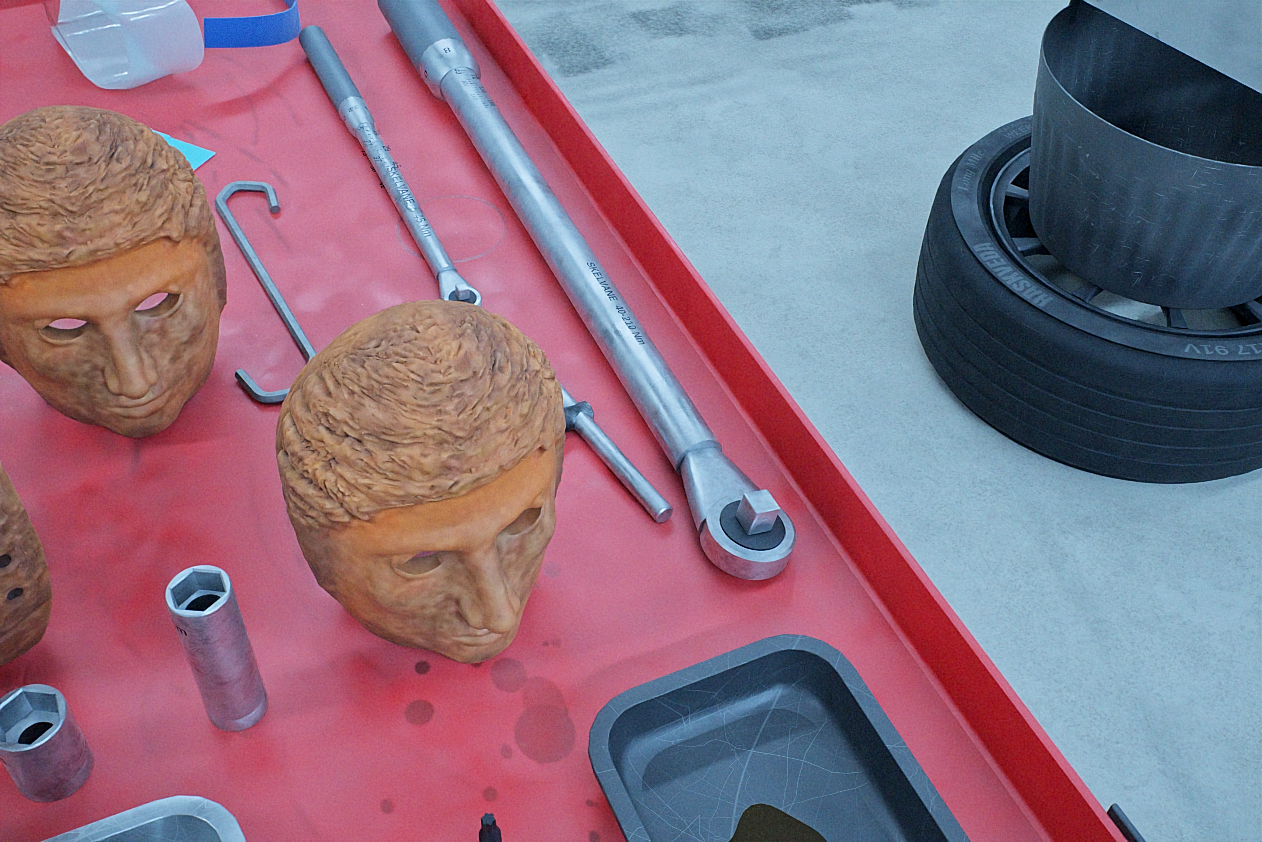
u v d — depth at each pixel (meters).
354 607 0.519
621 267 0.730
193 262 0.590
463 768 0.510
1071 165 1.659
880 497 1.765
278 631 0.553
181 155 0.586
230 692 0.500
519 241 0.744
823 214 2.207
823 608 0.569
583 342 0.685
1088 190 1.655
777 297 2.052
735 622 0.563
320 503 0.464
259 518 0.596
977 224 1.814
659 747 0.517
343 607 0.563
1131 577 1.681
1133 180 1.588
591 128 2.370
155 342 0.591
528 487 0.490
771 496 0.571
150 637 0.549
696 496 0.587
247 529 0.591
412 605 0.498
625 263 0.732
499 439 0.461
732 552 0.564
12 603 0.504
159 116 0.822
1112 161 1.593
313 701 0.530
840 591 0.576
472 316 0.470
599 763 0.486
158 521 0.593
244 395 0.651
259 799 0.499
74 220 0.535
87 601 0.561
